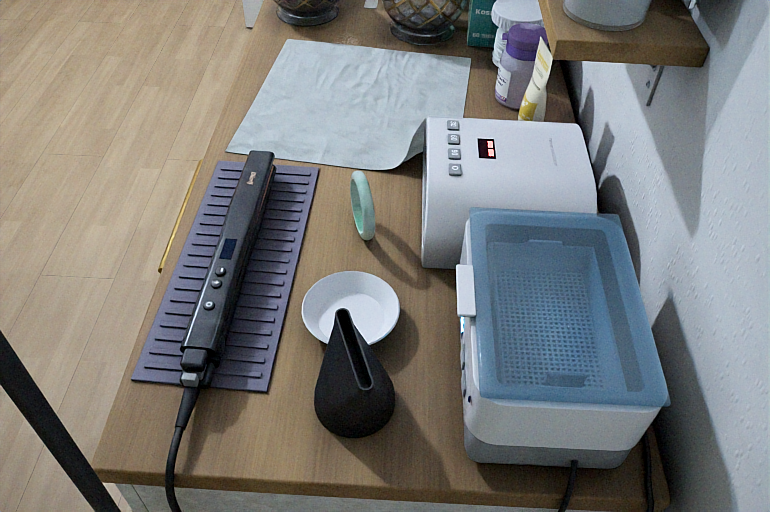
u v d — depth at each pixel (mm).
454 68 919
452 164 640
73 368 1454
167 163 1946
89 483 201
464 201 625
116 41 2423
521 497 506
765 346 409
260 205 672
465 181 630
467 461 522
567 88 943
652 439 538
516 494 505
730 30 473
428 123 691
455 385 570
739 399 437
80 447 1327
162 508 586
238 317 609
